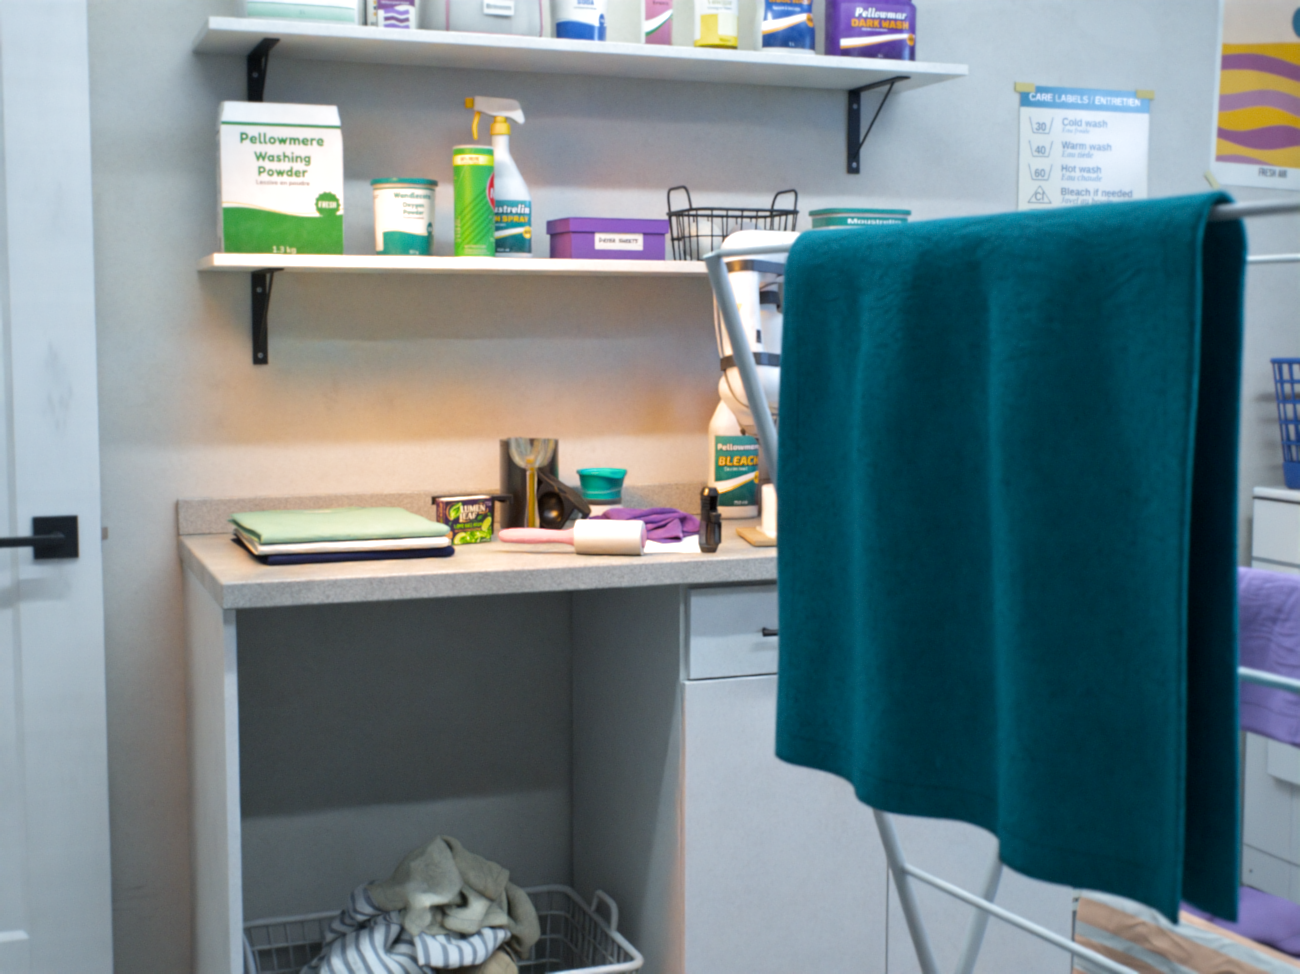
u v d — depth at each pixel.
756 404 1.237
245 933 2.935
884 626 0.998
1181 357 0.795
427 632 3.005
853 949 2.726
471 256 2.759
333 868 2.980
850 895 2.716
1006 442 0.891
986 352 0.942
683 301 3.124
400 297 2.939
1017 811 0.891
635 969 2.648
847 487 1.067
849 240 1.046
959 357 0.963
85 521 2.650
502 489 2.903
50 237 2.598
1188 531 0.851
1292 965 1.102
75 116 2.596
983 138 3.317
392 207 2.760
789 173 3.178
